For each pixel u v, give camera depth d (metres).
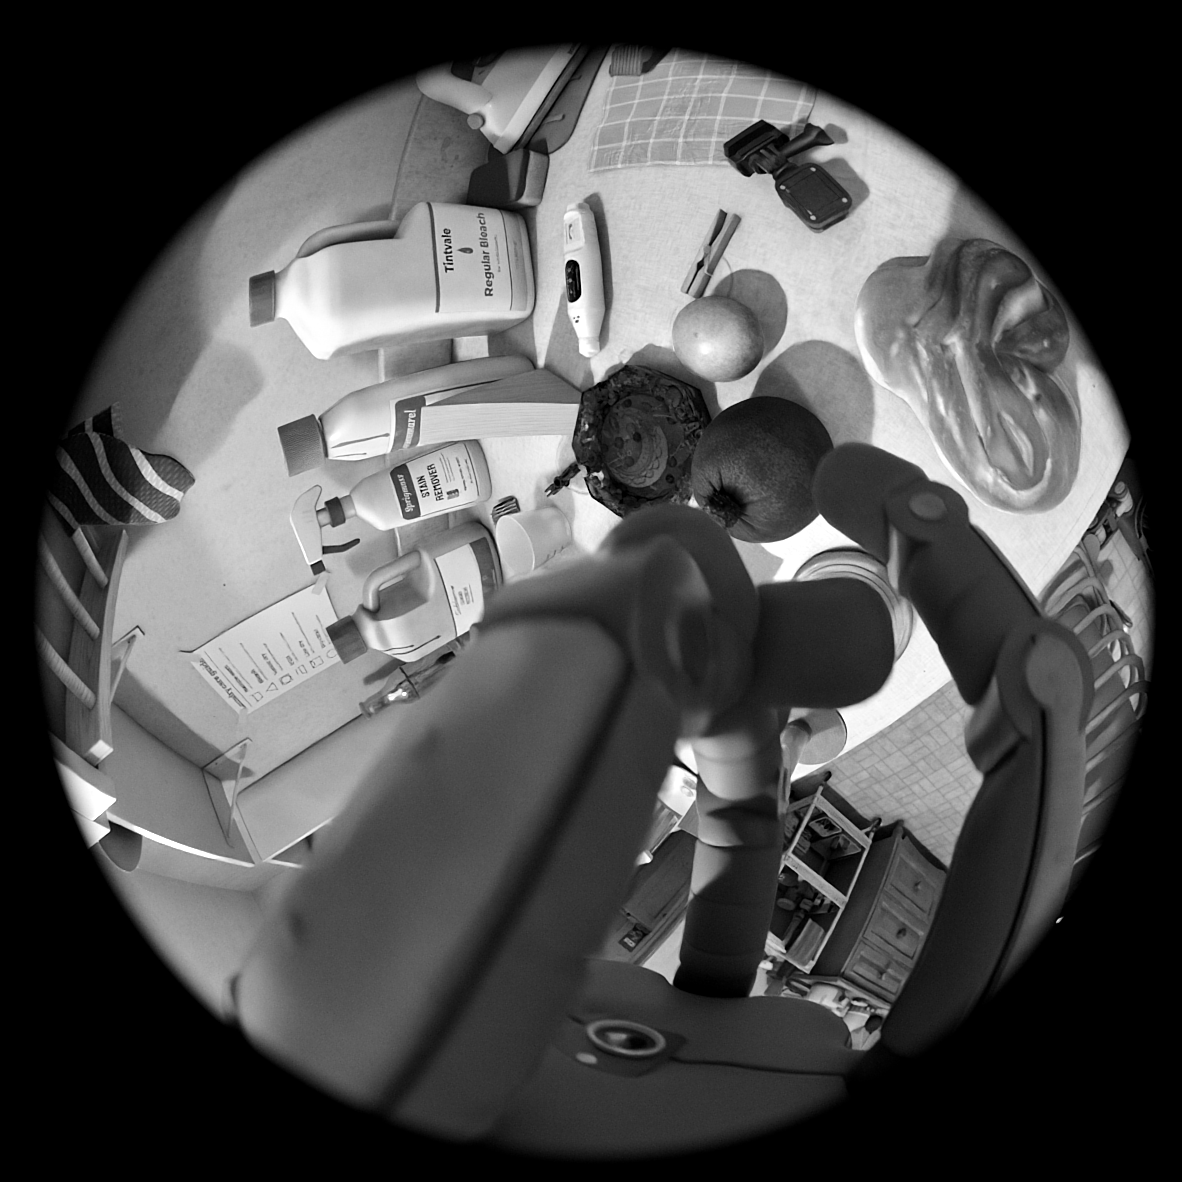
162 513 0.164
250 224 0.099
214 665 0.376
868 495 0.052
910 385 0.115
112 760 0.149
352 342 0.206
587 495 0.359
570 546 0.413
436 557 0.469
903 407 0.144
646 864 2.412
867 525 0.054
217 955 0.283
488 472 0.459
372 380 0.360
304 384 0.293
